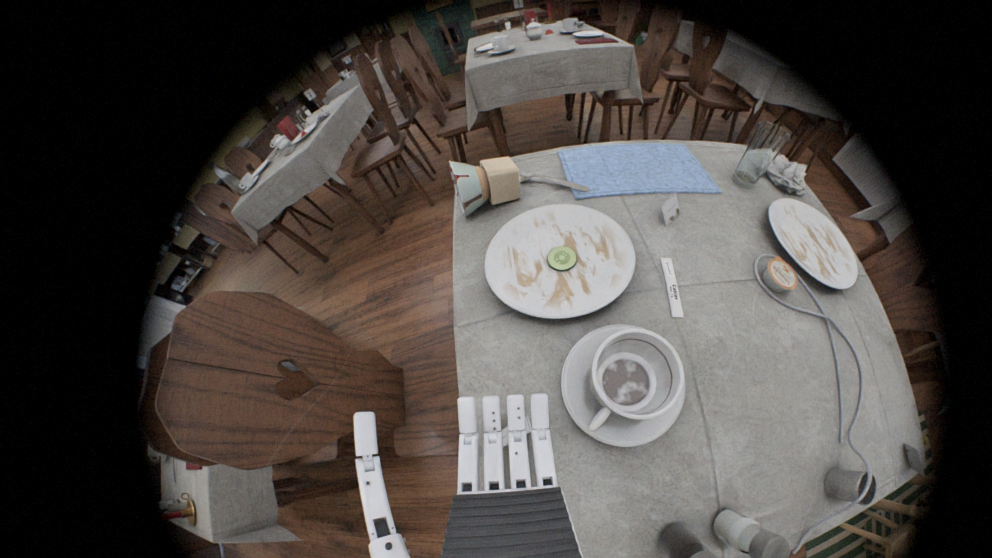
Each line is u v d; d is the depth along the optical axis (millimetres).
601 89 699
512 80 638
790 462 216
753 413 234
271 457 257
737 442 231
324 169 784
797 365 235
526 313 268
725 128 1287
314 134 688
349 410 431
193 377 165
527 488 147
